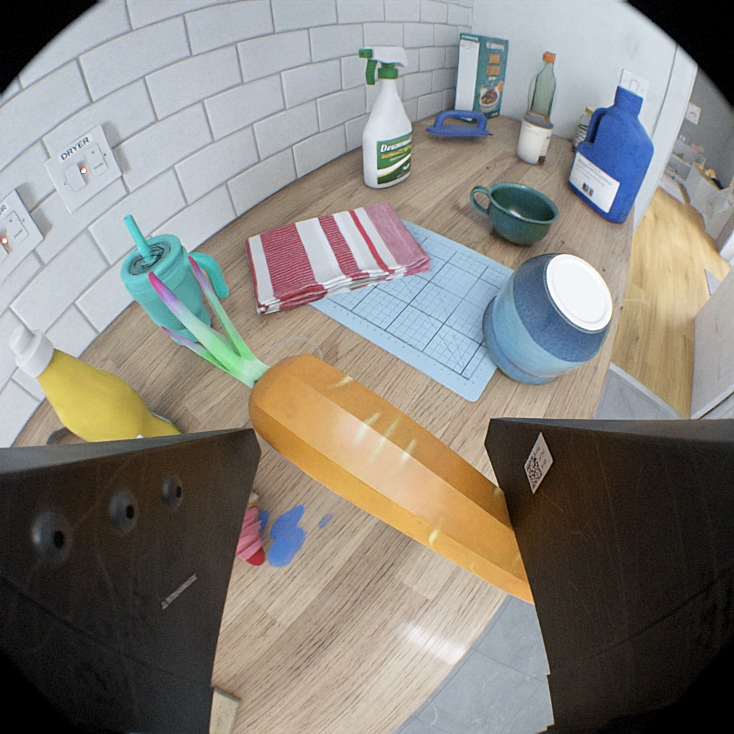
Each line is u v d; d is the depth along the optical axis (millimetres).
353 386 92
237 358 100
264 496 314
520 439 78
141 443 54
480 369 373
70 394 186
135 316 443
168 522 50
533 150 621
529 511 70
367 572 276
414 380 372
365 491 83
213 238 522
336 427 84
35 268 285
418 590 265
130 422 235
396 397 363
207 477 68
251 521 263
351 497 87
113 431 226
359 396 90
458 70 664
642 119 551
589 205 561
